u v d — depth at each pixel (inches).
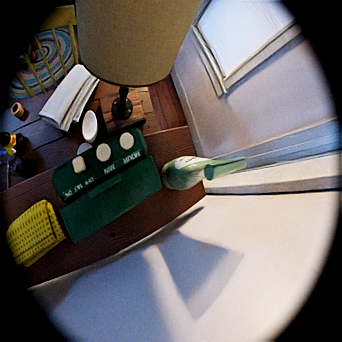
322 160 3.58
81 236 2.87
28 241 2.57
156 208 7.40
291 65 13.39
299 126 16.21
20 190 3.10
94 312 2.59
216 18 24.75
